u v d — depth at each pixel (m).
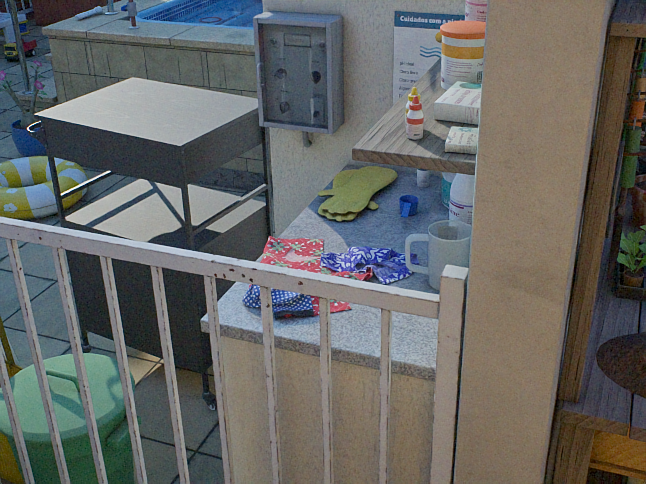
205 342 2.686
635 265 1.796
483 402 1.364
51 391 2.132
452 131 1.344
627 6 1.227
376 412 1.567
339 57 2.151
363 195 2.072
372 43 2.137
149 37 4.162
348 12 2.124
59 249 1.613
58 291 3.479
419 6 2.048
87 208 2.821
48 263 3.702
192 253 1.496
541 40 1.070
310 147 2.344
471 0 1.636
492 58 1.104
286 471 1.734
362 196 2.067
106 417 2.071
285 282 1.429
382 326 1.399
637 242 1.825
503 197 1.188
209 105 2.626
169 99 2.690
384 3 2.078
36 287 3.513
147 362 3.012
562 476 1.528
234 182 4.383
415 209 2.014
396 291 1.362
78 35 4.320
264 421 1.691
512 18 1.071
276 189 2.452
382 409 1.482
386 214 2.025
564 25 1.051
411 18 2.066
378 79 2.175
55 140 2.598
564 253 1.192
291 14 2.148
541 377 1.300
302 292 1.425
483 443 1.403
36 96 4.708
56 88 5.015
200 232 2.640
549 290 1.227
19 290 1.703
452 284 1.296
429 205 2.066
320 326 1.449
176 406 1.687
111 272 1.593
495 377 1.333
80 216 2.765
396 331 1.567
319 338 1.551
